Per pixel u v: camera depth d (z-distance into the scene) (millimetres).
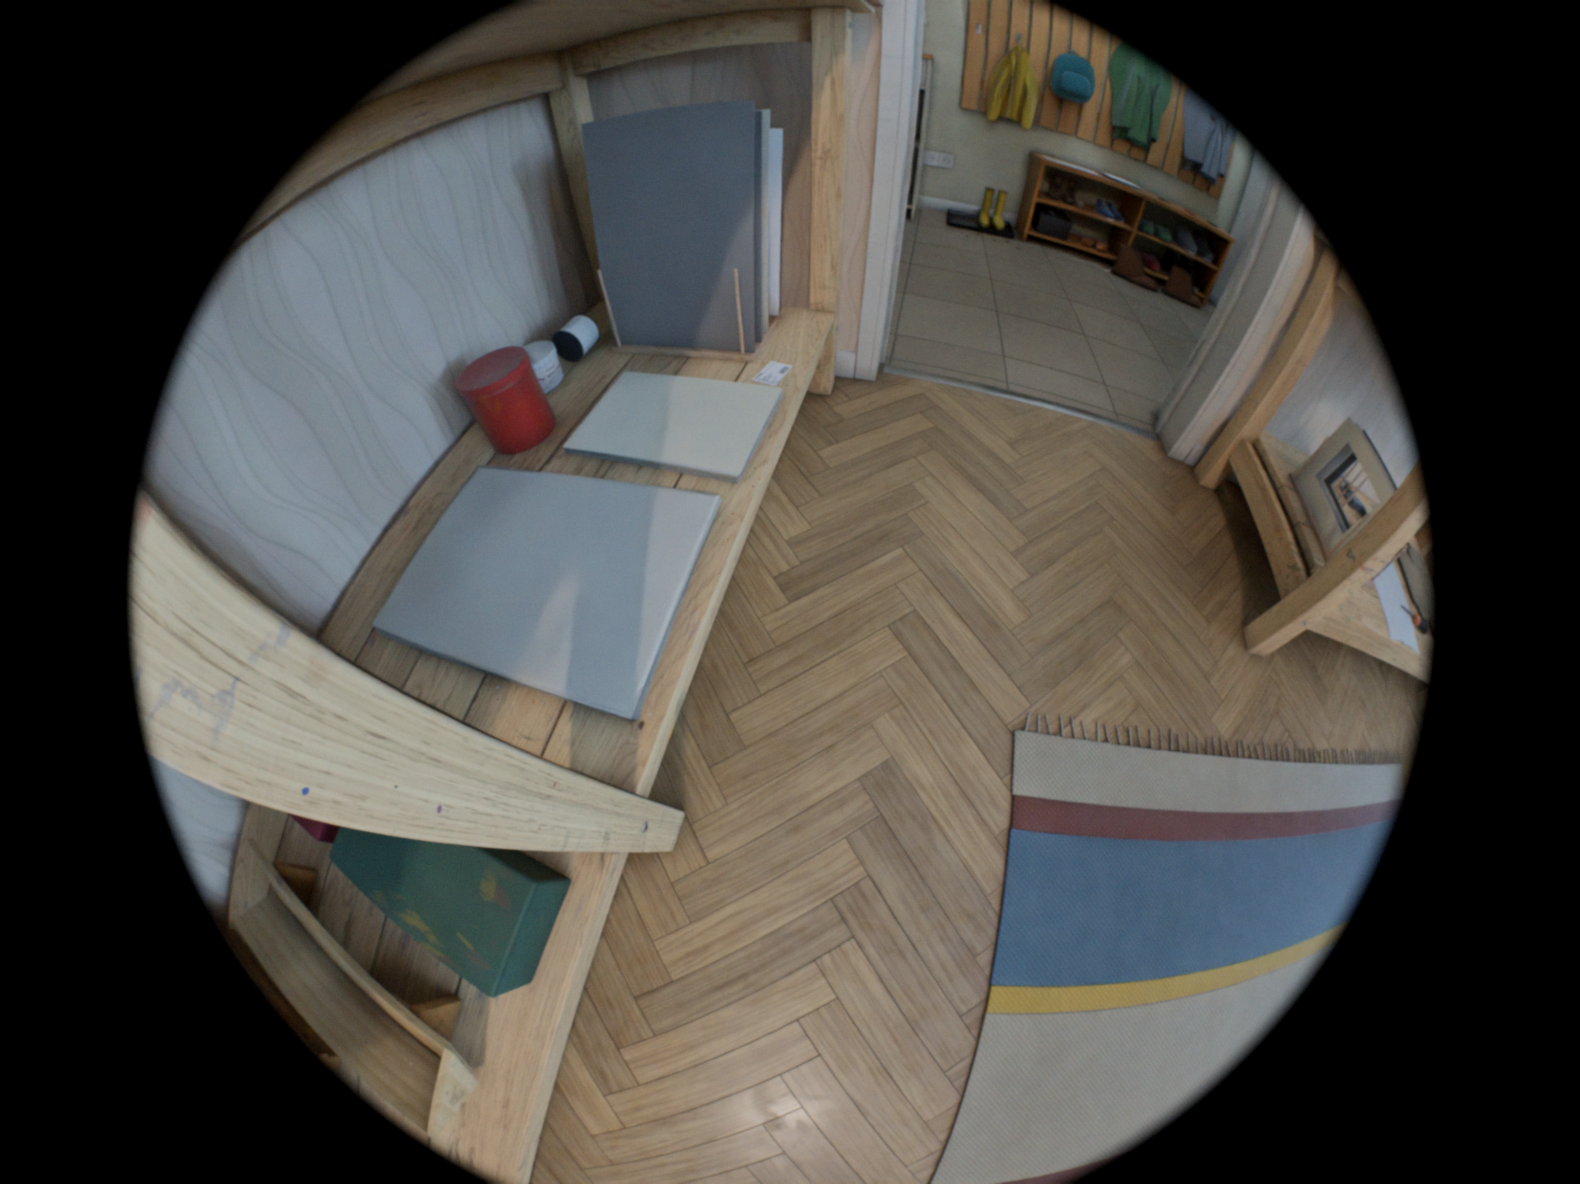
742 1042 440
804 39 428
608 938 509
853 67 504
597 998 465
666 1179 312
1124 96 1037
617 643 472
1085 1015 413
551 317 865
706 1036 444
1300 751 558
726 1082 409
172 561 52
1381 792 447
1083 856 533
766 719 667
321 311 388
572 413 717
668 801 608
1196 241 1469
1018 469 926
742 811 600
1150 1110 284
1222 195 1234
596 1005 460
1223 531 838
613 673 454
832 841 576
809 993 474
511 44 287
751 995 474
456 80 320
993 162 1717
